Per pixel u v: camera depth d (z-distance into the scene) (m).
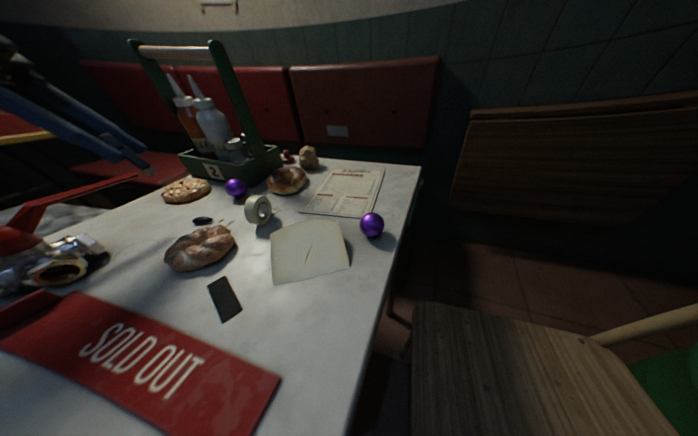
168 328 0.265
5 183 1.855
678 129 0.732
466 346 0.493
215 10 1.012
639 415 0.416
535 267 1.175
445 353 0.485
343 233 0.377
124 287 0.323
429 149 1.064
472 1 0.743
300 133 1.200
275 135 1.248
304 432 0.189
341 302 0.276
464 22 0.773
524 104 0.854
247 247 0.367
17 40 1.532
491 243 1.298
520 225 1.167
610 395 0.432
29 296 0.294
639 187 0.842
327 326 0.253
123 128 1.747
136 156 0.339
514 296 1.056
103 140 0.325
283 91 1.070
